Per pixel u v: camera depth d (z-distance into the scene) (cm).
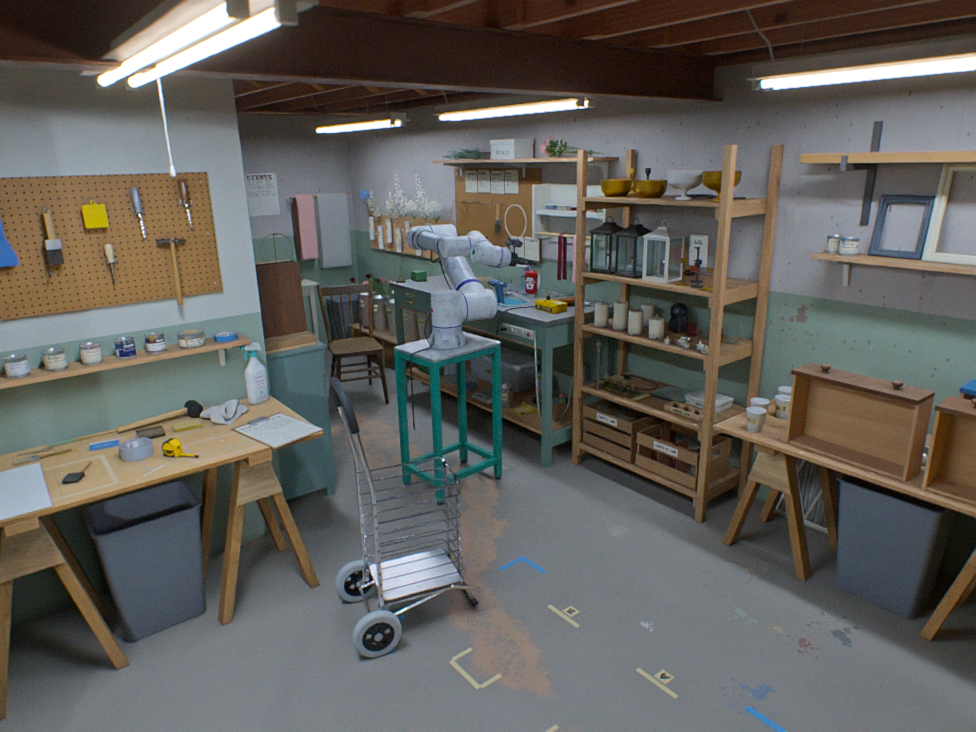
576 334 374.6
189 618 269.2
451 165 488.0
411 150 546.4
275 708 224.9
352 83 215.8
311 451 353.7
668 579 288.5
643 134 364.8
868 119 275.9
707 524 330.6
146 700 229.4
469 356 345.7
